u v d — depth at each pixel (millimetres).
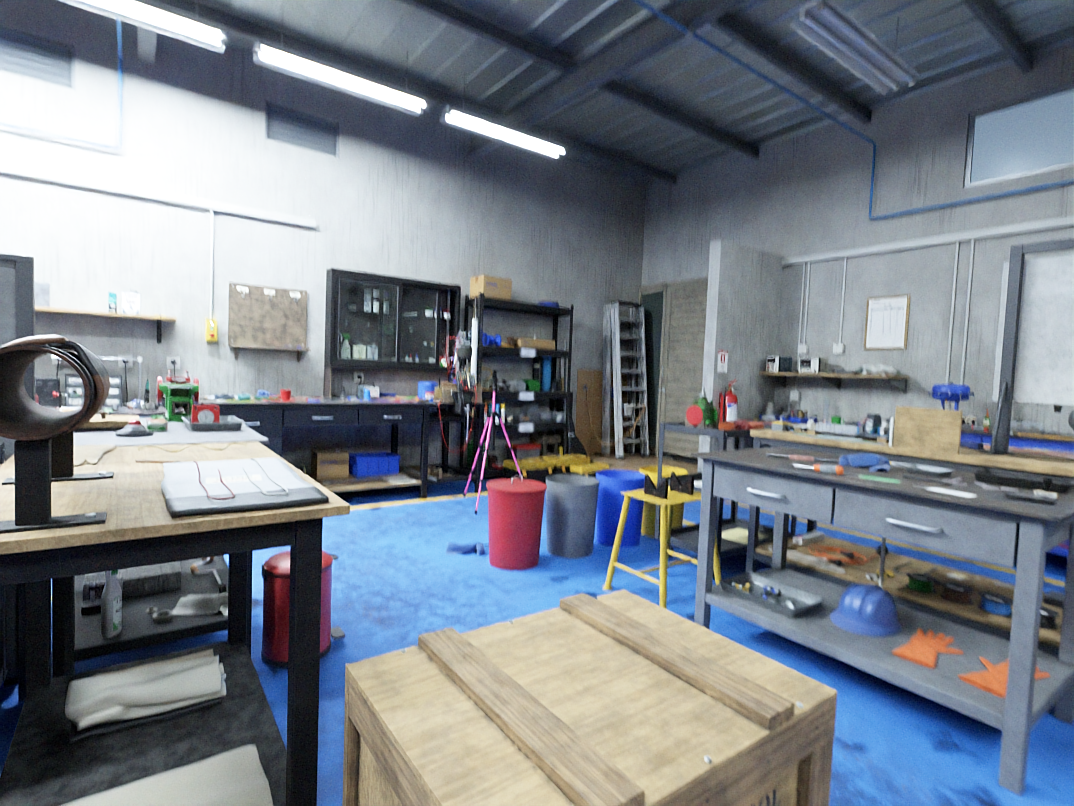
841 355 5159
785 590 2434
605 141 5901
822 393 5300
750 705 841
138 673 1455
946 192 4496
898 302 4764
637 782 699
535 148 5126
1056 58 3961
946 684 1744
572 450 6197
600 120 5420
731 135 5560
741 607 2274
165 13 3400
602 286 6810
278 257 4679
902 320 4739
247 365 4596
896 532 1806
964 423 4262
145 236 4143
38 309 3629
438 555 3358
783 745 837
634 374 7013
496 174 5846
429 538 3687
